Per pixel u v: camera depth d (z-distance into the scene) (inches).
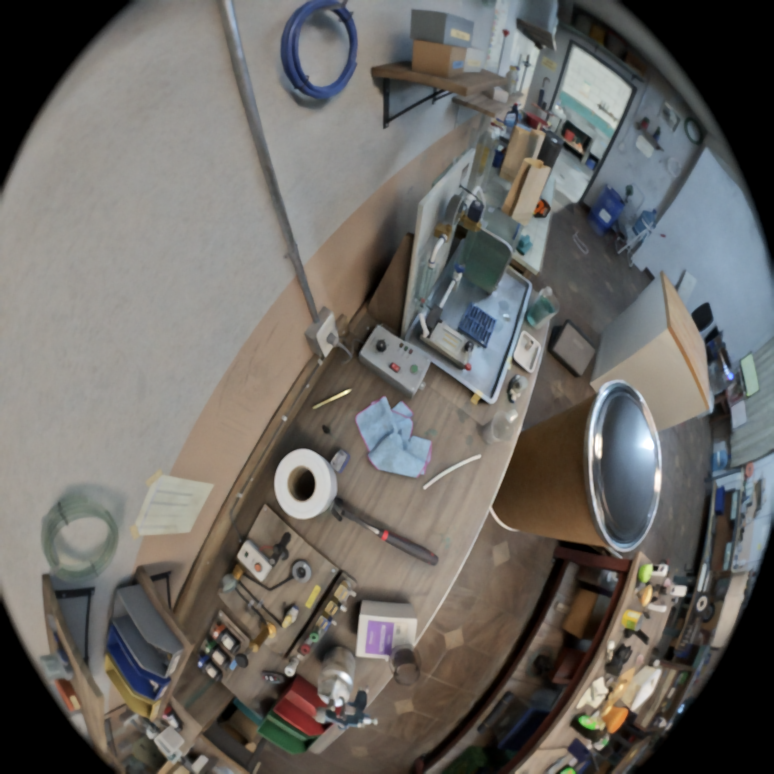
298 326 23.31
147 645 9.54
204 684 17.55
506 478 46.34
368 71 11.31
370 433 28.50
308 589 23.38
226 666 18.25
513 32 19.41
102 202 4.12
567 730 13.26
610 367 54.07
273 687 19.40
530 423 60.70
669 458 53.88
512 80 24.31
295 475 25.34
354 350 31.96
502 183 40.99
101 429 7.95
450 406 29.77
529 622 45.10
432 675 42.63
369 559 24.96
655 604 17.25
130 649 7.56
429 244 21.43
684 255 51.19
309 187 14.98
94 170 2.96
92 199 3.58
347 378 30.90
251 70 6.04
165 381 11.79
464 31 7.49
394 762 31.89
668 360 33.48
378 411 29.23
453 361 30.98
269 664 20.53
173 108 4.50
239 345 17.04
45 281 2.78
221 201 9.90
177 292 10.25
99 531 8.35
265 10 3.57
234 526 25.11
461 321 32.44
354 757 32.79
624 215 75.05
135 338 8.77
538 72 52.33
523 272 36.65
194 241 9.74
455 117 26.87
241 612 22.05
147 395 10.75
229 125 7.44
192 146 6.58
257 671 20.01
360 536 25.71
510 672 36.49
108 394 8.01
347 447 28.53
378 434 28.35
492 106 22.27
